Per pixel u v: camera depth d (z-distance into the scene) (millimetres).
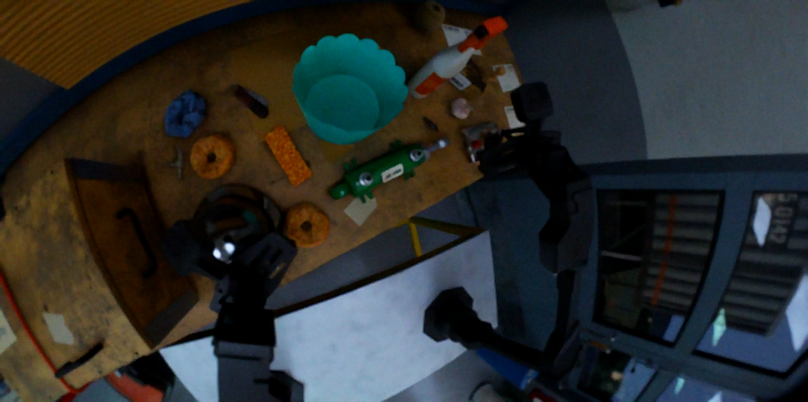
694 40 189
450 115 529
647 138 455
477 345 464
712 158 270
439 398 1709
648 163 482
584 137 671
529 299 1554
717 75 175
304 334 424
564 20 497
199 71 241
